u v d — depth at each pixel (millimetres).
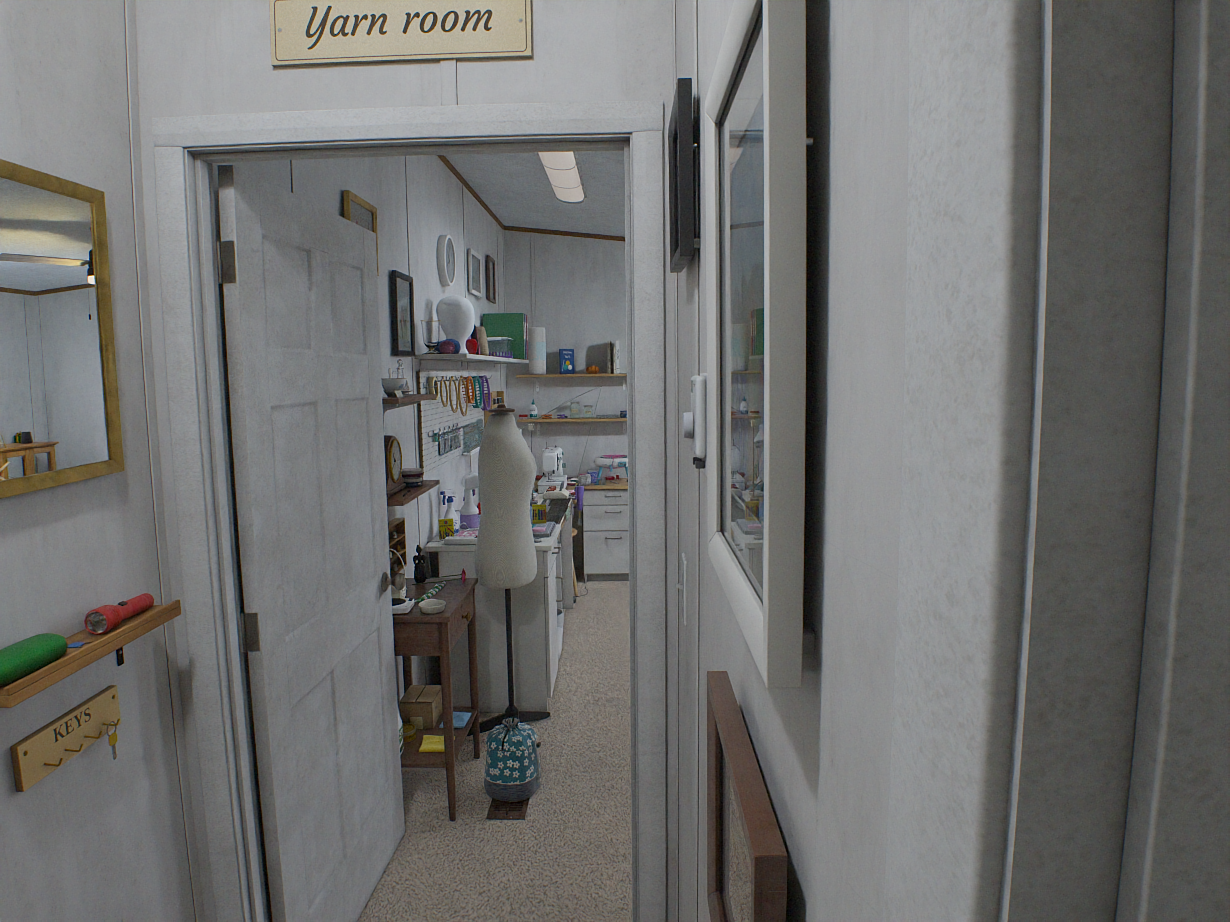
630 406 1577
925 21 215
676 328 1499
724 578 570
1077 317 179
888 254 286
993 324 189
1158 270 177
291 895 1837
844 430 349
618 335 6178
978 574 198
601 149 1540
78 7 1319
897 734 248
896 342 279
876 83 294
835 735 367
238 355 1656
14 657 1104
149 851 1510
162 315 1544
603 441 6275
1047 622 187
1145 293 178
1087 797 192
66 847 1277
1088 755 191
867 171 309
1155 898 184
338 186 2595
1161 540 180
